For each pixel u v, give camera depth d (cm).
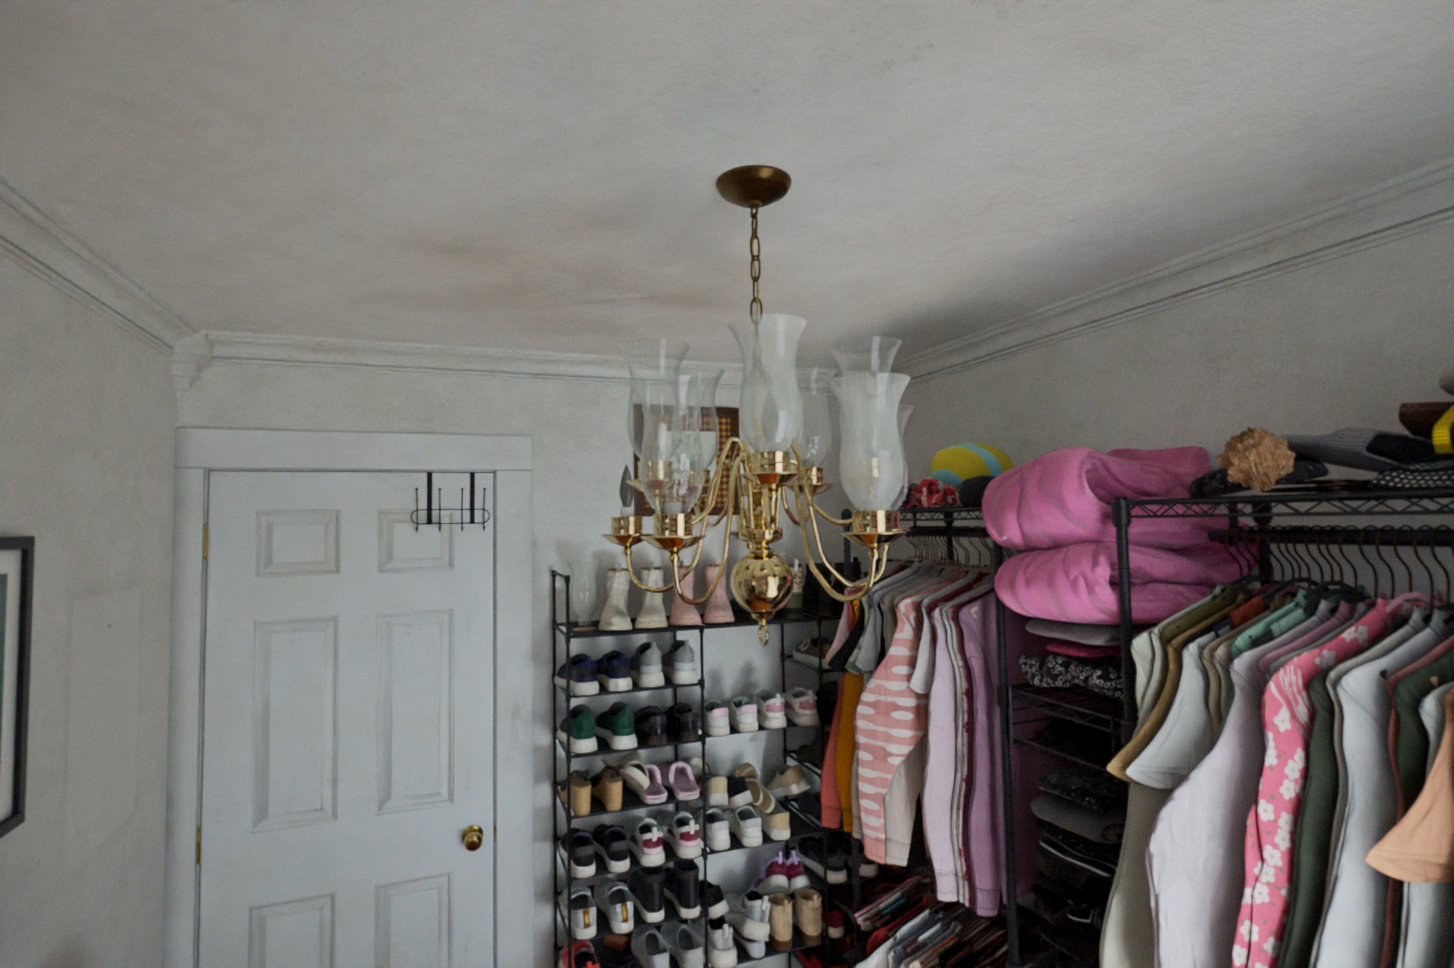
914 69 90.7
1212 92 96.9
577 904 218.0
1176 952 106.6
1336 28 84.4
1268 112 101.9
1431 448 108.9
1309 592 111.5
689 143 107.5
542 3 78.1
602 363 243.0
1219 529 129.5
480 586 230.3
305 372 216.7
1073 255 156.6
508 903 226.5
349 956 211.8
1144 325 174.7
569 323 202.5
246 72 88.9
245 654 207.2
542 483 238.9
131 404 175.1
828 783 204.4
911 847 183.7
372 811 216.0
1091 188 124.7
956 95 96.5
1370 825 90.1
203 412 207.1
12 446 127.1
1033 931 167.3
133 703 176.8
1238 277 152.6
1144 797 118.7
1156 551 138.9
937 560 216.8
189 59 86.3
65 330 144.7
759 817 235.0
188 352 199.7
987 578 175.9
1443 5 80.9
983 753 161.2
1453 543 97.7
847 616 207.7
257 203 124.6
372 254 148.8
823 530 274.0
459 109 97.6
